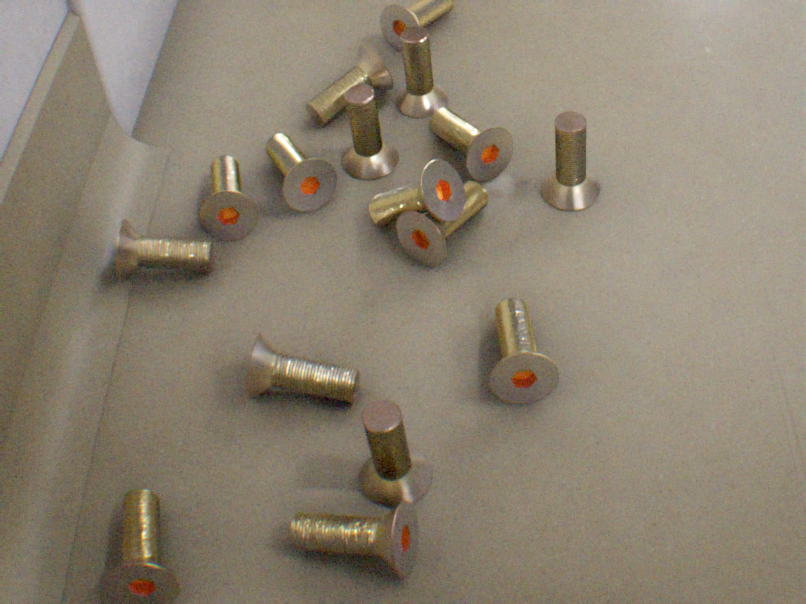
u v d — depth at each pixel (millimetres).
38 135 500
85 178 558
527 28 708
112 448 460
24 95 499
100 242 550
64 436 458
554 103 649
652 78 666
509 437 470
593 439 468
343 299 534
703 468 454
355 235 568
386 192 567
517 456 462
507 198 589
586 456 461
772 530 427
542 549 425
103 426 469
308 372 476
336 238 567
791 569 412
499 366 471
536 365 473
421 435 471
